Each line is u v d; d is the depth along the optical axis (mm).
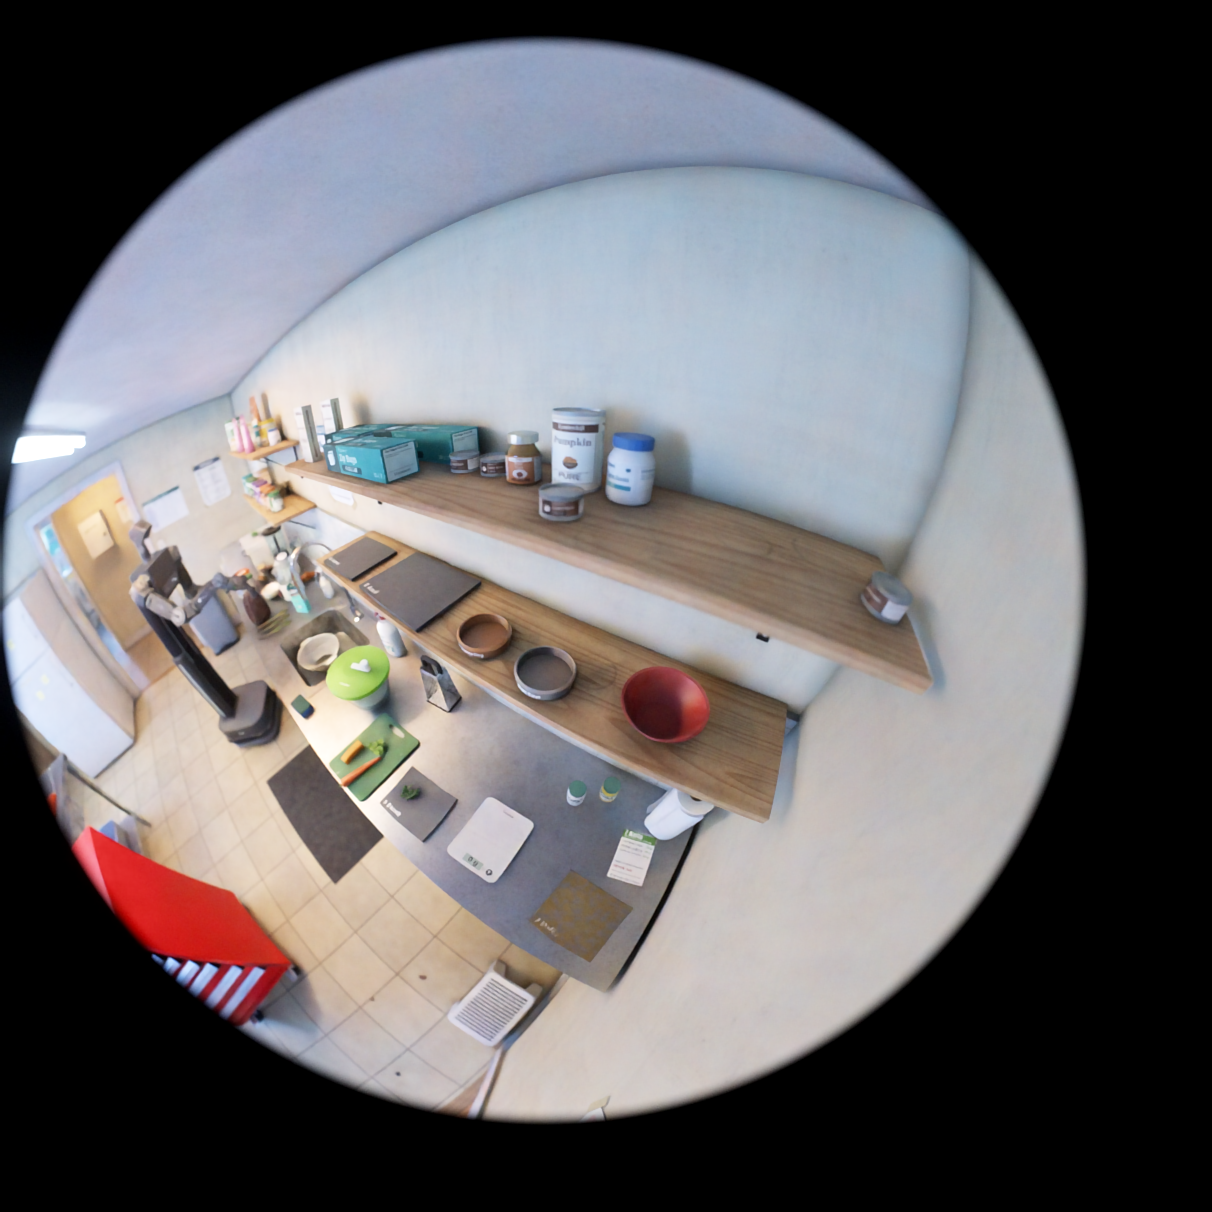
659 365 390
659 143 156
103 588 1742
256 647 1321
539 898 624
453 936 968
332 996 547
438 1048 440
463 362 564
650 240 289
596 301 381
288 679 1186
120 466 1226
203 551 2201
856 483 307
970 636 139
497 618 714
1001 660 93
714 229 238
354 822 1402
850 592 259
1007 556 101
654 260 305
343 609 1591
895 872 106
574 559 328
